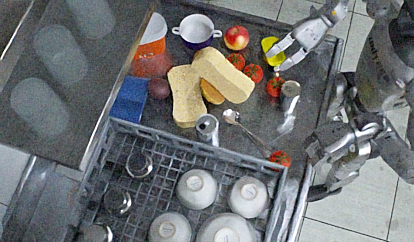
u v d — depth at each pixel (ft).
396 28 3.561
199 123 3.668
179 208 3.920
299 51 3.904
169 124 4.214
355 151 4.737
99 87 2.614
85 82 2.629
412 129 3.346
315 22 3.733
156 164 4.042
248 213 3.771
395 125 7.197
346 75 4.960
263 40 4.326
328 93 4.215
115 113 4.234
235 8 8.123
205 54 3.917
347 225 6.637
